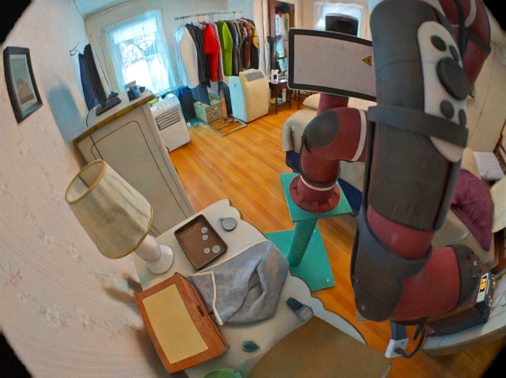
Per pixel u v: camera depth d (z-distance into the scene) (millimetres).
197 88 2006
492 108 690
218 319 374
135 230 318
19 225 109
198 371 287
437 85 62
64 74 446
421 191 85
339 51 309
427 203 83
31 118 189
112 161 665
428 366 402
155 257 451
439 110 66
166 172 917
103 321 227
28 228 136
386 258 106
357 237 177
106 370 118
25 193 151
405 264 93
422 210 86
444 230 677
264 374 283
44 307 90
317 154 460
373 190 129
